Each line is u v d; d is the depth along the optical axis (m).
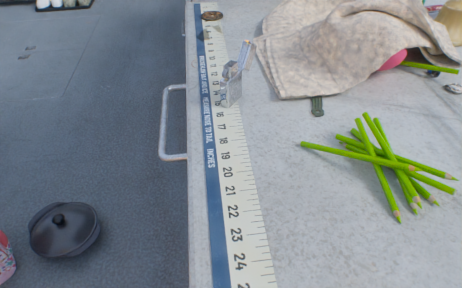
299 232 0.291
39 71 2.199
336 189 0.326
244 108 0.429
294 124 0.402
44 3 2.990
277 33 0.552
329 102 0.433
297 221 0.300
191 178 0.342
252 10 0.676
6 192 1.429
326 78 0.456
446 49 0.474
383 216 0.301
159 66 2.203
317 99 0.435
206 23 0.631
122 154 1.584
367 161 0.329
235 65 0.405
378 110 0.418
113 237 1.250
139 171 1.499
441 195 0.317
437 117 0.404
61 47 2.455
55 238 1.157
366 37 0.425
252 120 0.410
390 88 0.454
